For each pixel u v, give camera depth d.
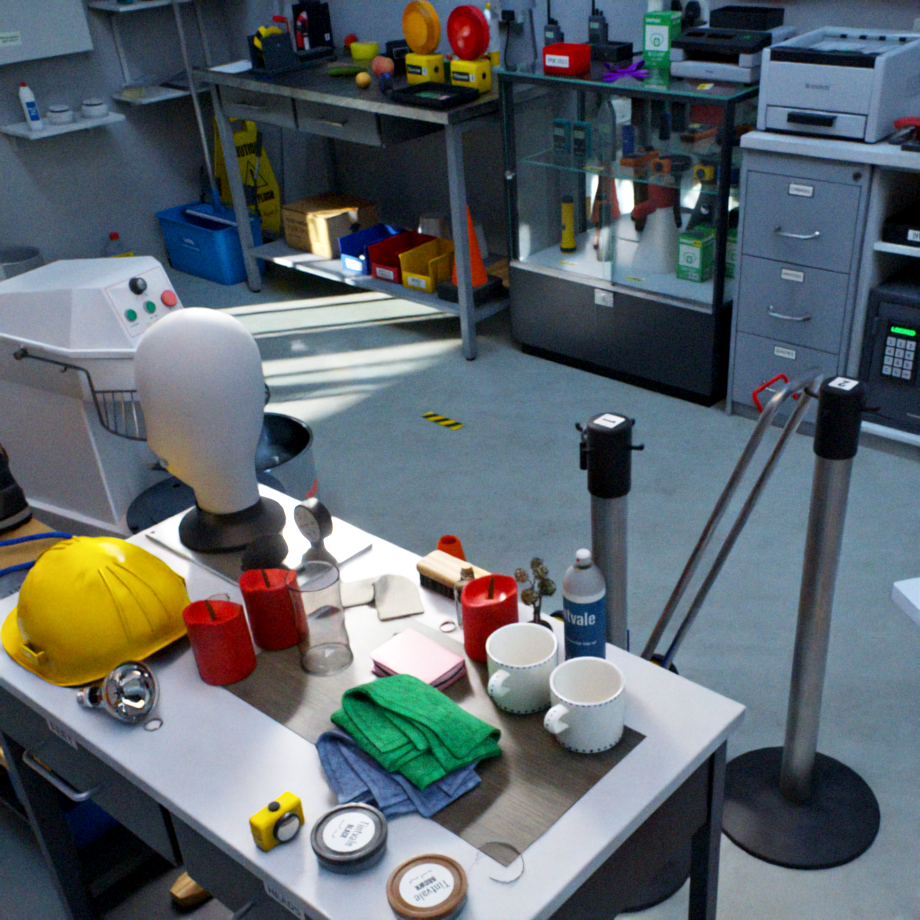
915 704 2.624
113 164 5.179
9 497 2.527
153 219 5.408
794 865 2.237
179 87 5.118
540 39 4.259
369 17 4.763
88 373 2.560
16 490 2.542
